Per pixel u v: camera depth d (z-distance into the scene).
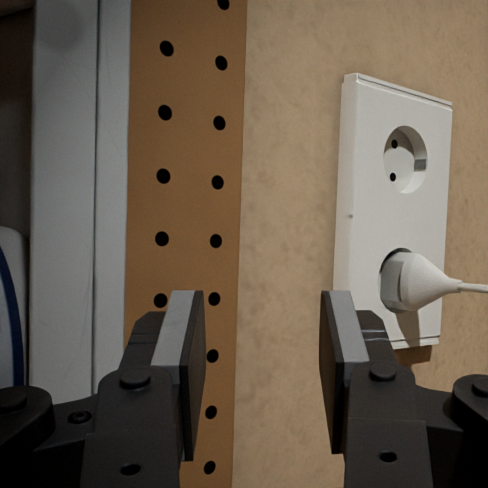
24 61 0.186
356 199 0.368
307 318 0.366
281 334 0.353
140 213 0.267
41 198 0.148
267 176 0.338
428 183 0.411
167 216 0.276
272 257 0.345
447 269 0.453
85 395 0.160
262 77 0.330
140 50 0.261
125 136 0.161
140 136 0.264
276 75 0.336
